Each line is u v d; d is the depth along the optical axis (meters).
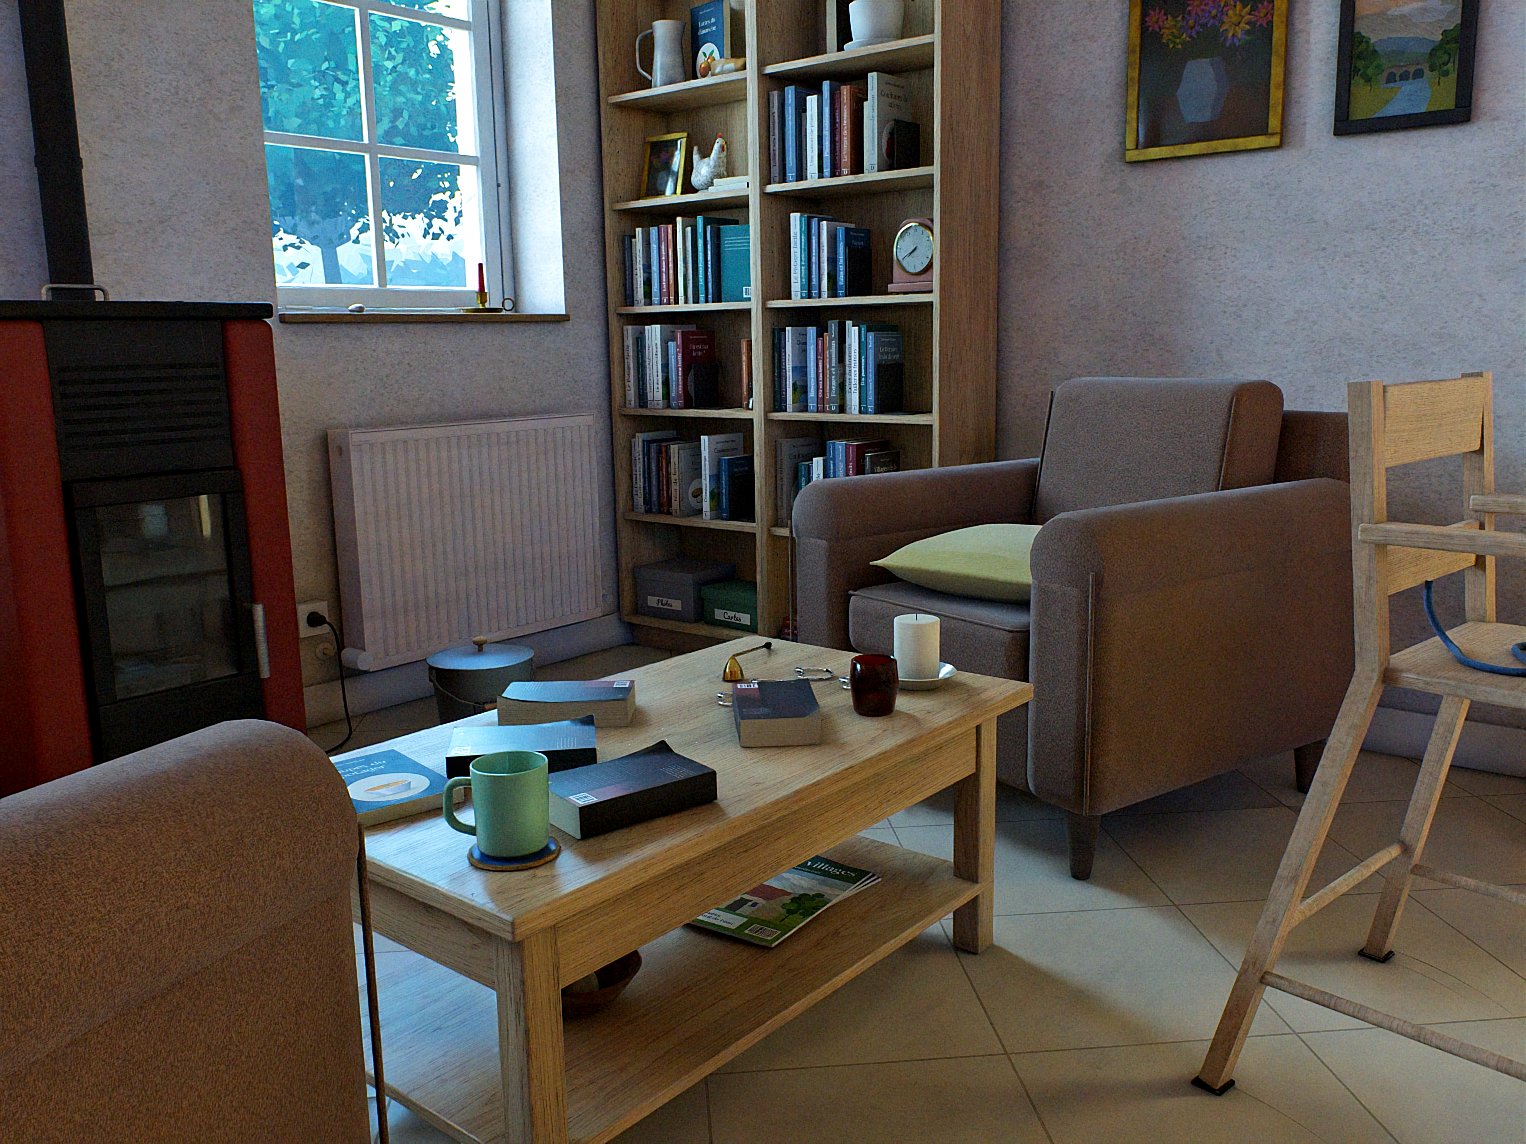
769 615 3.588
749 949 1.736
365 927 1.039
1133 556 2.059
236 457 2.368
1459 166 2.588
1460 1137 1.490
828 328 3.341
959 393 3.186
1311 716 2.446
